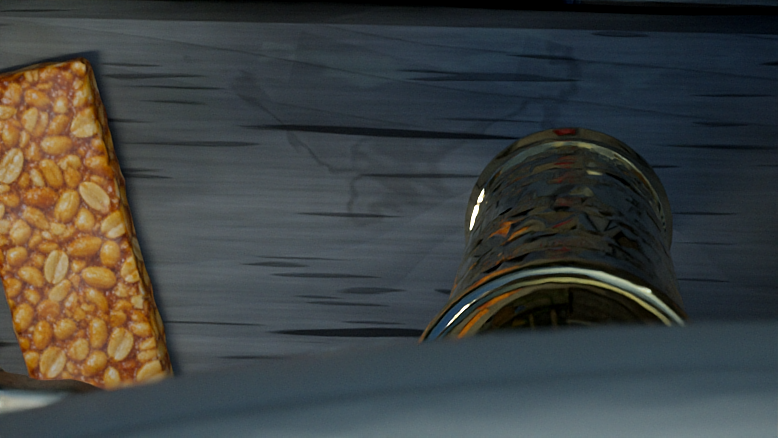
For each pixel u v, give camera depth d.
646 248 0.324
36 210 0.491
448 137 0.495
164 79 0.494
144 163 0.501
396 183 0.499
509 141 0.495
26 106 0.483
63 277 0.495
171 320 0.512
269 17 0.490
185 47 0.492
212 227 0.504
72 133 0.485
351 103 0.493
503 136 0.494
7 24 0.492
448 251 0.503
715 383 0.075
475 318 0.269
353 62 0.491
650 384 0.075
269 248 0.505
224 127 0.497
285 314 0.510
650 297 0.271
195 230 0.505
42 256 0.495
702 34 0.484
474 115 0.493
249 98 0.494
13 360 0.519
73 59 0.486
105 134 0.490
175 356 0.516
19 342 0.503
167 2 0.494
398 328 0.510
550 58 0.488
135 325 0.498
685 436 0.072
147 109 0.497
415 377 0.078
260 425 0.075
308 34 0.489
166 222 0.504
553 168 0.386
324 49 0.490
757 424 0.073
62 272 0.495
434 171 0.498
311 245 0.504
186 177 0.501
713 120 0.490
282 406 0.077
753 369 0.076
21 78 0.482
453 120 0.493
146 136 0.499
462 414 0.074
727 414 0.073
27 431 0.079
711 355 0.078
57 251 0.494
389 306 0.508
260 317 0.511
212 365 0.516
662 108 0.490
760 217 0.497
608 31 0.485
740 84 0.487
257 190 0.501
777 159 0.493
